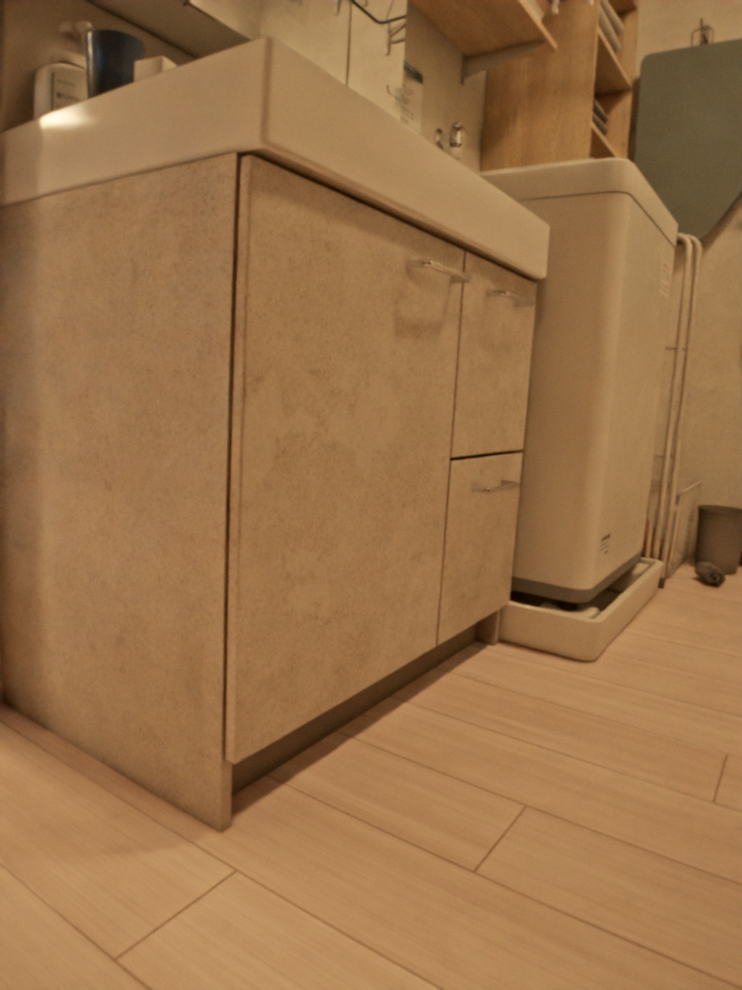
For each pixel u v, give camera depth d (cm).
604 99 217.1
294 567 74.0
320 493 76.1
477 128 196.5
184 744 74.0
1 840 68.1
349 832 73.6
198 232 65.2
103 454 77.2
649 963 56.7
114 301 73.6
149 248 69.5
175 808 76.0
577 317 125.1
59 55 82.4
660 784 85.6
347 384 77.7
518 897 64.7
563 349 127.2
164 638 74.1
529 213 110.8
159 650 74.8
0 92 83.6
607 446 127.5
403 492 91.4
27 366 84.8
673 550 188.2
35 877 63.2
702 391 212.0
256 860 68.2
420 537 97.1
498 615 131.9
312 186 68.2
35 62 86.1
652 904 64.0
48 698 89.8
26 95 85.9
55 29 87.6
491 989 53.8
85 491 80.0
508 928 60.6
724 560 197.1
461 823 76.2
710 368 210.0
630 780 86.4
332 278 72.8
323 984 53.6
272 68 59.0
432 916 61.8
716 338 208.1
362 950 57.4
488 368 108.9
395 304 83.8
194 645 71.3
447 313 95.2
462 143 190.2
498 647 131.8
